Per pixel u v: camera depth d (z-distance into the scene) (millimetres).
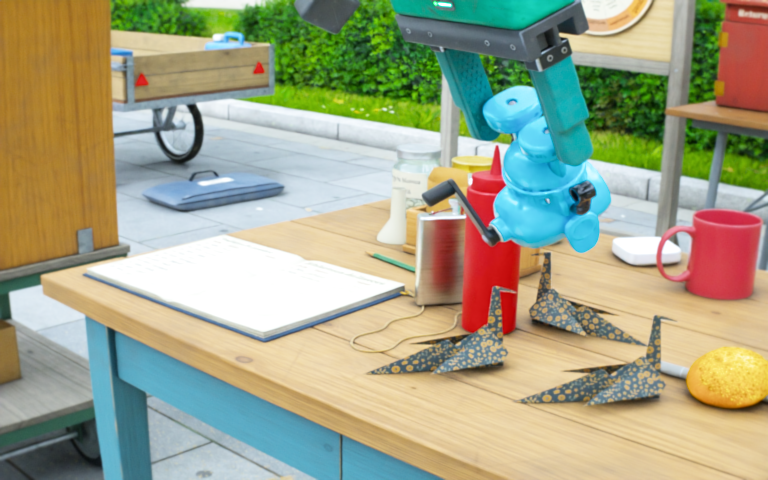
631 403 888
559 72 560
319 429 971
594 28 2956
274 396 932
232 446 2267
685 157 5058
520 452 798
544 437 824
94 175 1879
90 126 1847
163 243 3822
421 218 1095
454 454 794
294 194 4615
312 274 1202
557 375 948
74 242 1882
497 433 830
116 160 5301
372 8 6725
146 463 1280
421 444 814
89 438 2118
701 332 1061
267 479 2122
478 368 962
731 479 751
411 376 942
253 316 1061
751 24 2424
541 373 952
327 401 885
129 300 1125
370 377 938
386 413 865
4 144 1730
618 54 2939
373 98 6899
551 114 574
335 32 543
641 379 881
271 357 979
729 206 4345
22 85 1727
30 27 1708
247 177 4593
